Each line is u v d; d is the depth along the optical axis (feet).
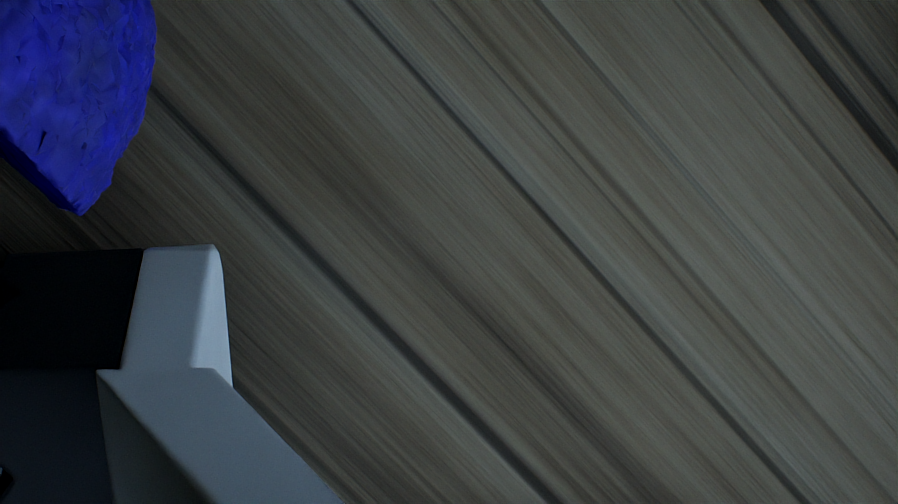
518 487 0.983
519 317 0.958
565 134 0.939
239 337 0.926
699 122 0.954
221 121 0.896
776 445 1.013
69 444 0.551
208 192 0.904
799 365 1.004
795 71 0.959
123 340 0.550
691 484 1.007
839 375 1.011
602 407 0.983
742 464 1.011
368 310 0.938
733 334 0.990
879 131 0.979
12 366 0.542
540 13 0.919
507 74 0.924
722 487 1.012
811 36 0.956
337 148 0.913
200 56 0.886
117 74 0.747
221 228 0.910
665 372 0.986
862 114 0.974
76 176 0.747
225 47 0.887
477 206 0.938
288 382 0.938
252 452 0.508
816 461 1.021
